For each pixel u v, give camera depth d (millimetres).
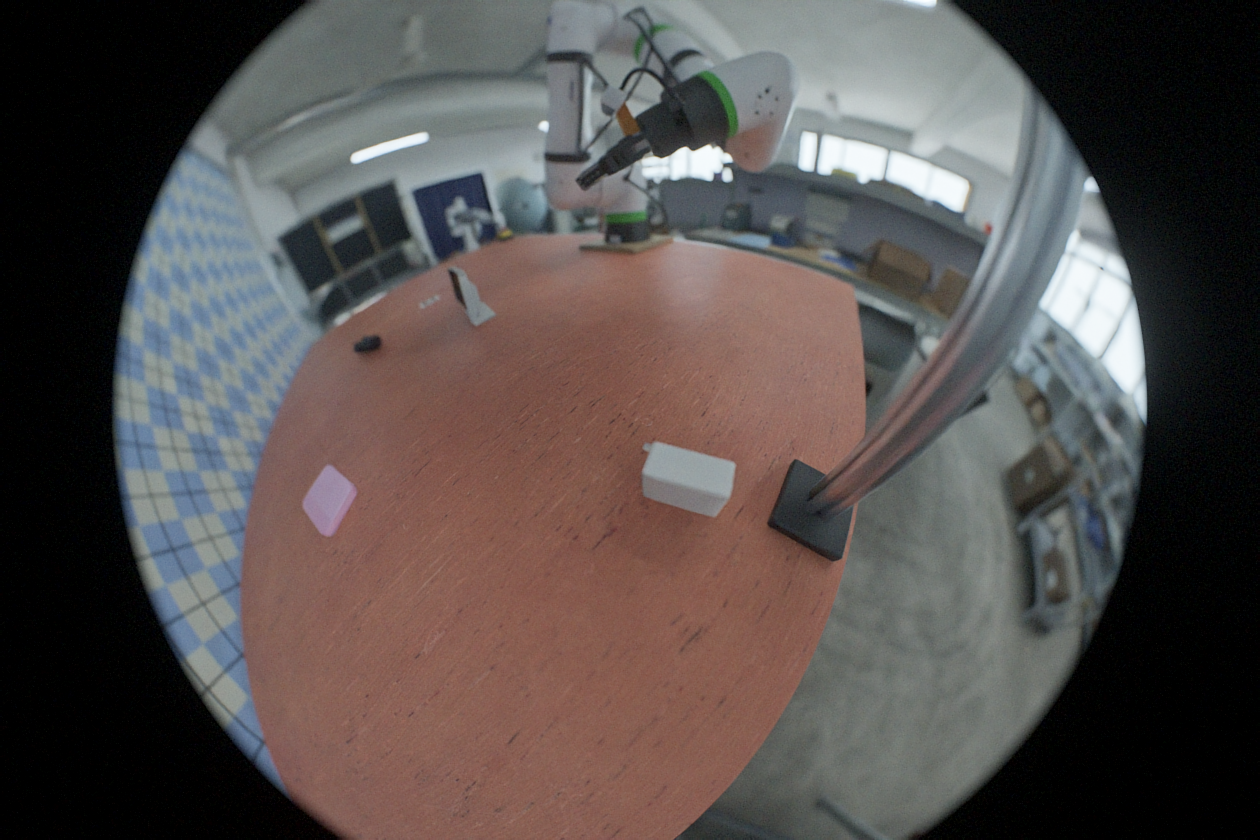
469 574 138
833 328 327
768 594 121
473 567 142
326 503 153
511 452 210
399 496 179
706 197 1707
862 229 1050
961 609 393
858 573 706
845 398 225
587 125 377
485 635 111
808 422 209
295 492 169
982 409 1117
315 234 1193
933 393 57
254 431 210
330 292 1625
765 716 70
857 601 632
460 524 164
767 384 247
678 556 146
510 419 238
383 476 193
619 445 209
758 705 76
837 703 386
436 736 56
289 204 1201
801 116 2653
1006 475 679
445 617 115
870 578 675
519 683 92
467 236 1841
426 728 58
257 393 249
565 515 170
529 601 128
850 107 1724
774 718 68
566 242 871
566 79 265
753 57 123
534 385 270
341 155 1450
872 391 1403
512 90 1917
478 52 951
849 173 800
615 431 219
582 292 450
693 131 207
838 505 121
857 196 941
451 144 3037
